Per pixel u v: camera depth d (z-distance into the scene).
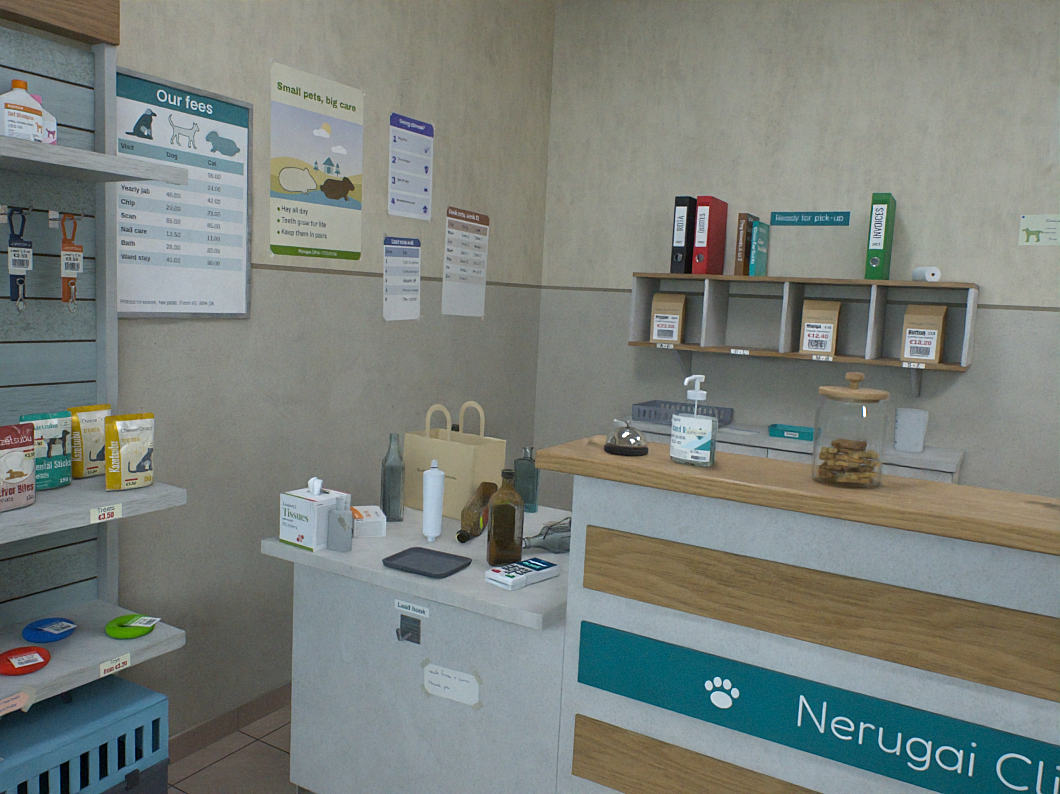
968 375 3.085
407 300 3.130
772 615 1.514
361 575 1.893
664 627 1.636
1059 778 1.304
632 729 1.686
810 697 1.490
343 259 2.822
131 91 2.107
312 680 2.138
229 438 2.488
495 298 3.638
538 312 3.966
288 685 2.787
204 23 2.278
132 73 2.099
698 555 1.577
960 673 1.364
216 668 2.533
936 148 3.086
